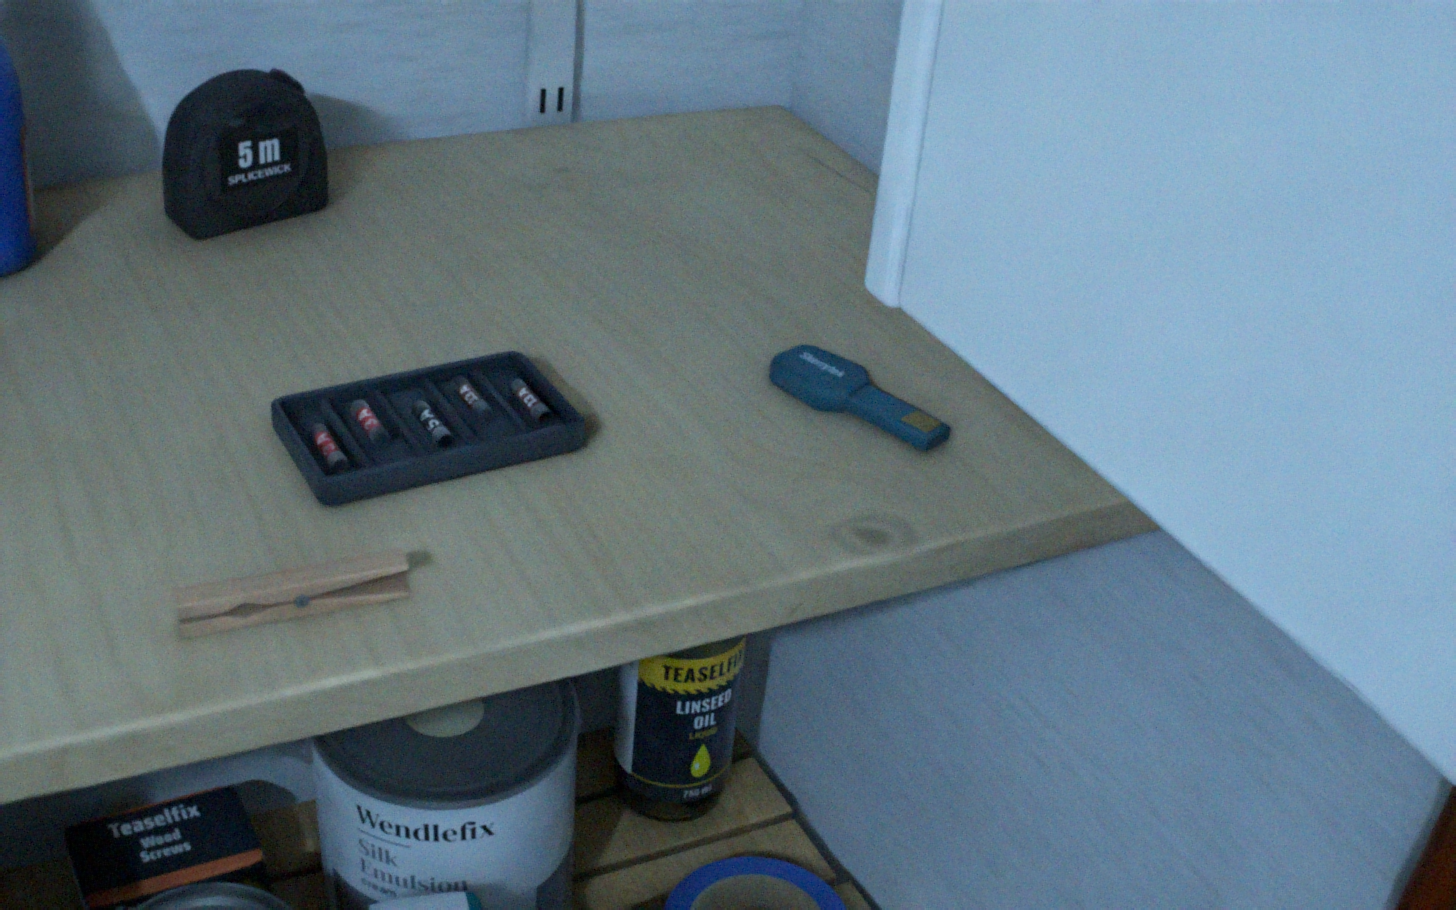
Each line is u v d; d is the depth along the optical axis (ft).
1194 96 0.793
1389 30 0.671
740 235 2.469
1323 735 2.083
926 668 2.988
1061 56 0.881
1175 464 0.858
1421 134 0.668
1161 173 0.826
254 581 1.561
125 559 1.635
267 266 2.241
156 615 1.563
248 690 1.485
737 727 3.806
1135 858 2.503
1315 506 0.768
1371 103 0.690
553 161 2.659
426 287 2.226
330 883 2.935
